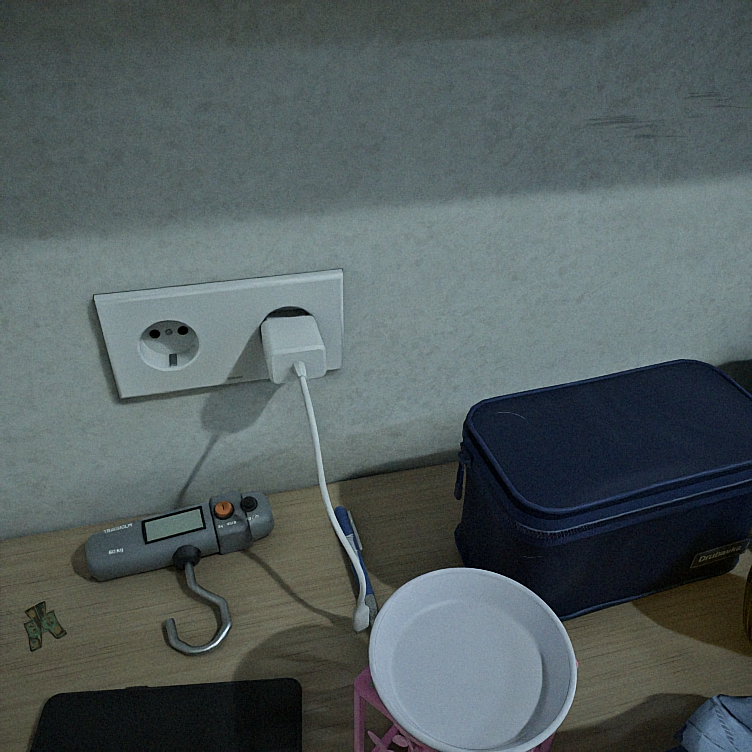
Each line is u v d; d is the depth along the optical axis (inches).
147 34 14.86
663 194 20.68
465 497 20.11
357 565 17.88
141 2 14.49
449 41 16.54
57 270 17.32
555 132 18.61
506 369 23.14
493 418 18.81
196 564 20.61
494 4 16.32
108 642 18.91
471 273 20.55
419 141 17.79
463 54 16.80
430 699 13.47
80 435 20.33
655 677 18.48
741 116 19.81
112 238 17.21
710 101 19.27
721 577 21.08
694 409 19.22
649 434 18.27
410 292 20.39
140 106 15.64
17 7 14.00
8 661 18.41
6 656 18.52
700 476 17.34
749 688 18.30
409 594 14.83
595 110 18.54
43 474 20.80
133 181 16.55
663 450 17.79
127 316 18.18
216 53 15.41
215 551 21.00
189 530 20.49
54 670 18.24
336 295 19.43
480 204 19.29
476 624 14.79
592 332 23.17
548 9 16.70
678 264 22.41
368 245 19.14
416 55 16.53
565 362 23.65
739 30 18.27
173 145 16.30
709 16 17.84
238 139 16.60
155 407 20.44
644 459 17.51
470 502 19.68
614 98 18.48
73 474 21.08
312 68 16.10
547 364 23.49
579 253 21.14
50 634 19.06
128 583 20.42
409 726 12.42
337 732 17.15
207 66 15.51
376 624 14.03
